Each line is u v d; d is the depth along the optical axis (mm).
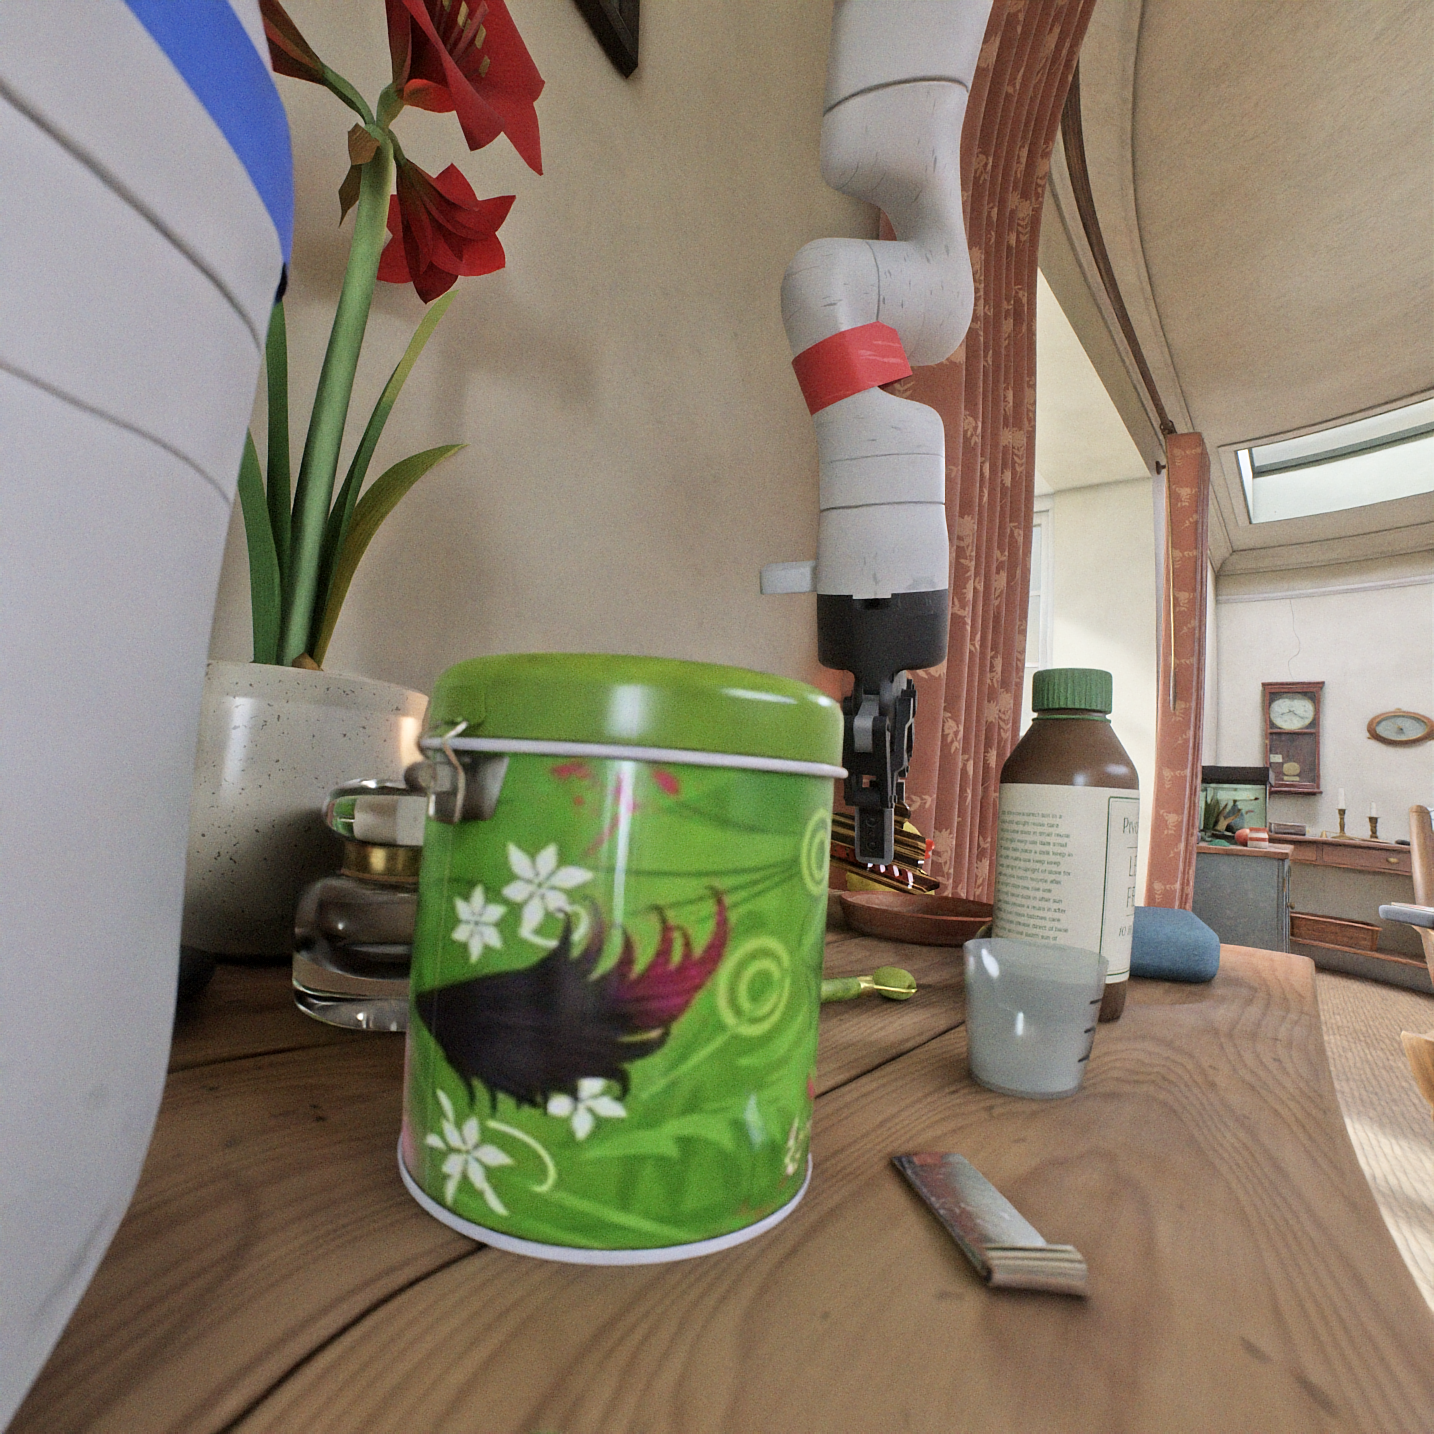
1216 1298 148
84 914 93
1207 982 403
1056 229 1925
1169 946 402
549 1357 114
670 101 762
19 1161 93
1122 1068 260
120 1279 135
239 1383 116
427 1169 151
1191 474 2648
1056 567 3147
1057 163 1833
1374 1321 159
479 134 367
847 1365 117
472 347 588
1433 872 1834
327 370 380
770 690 155
